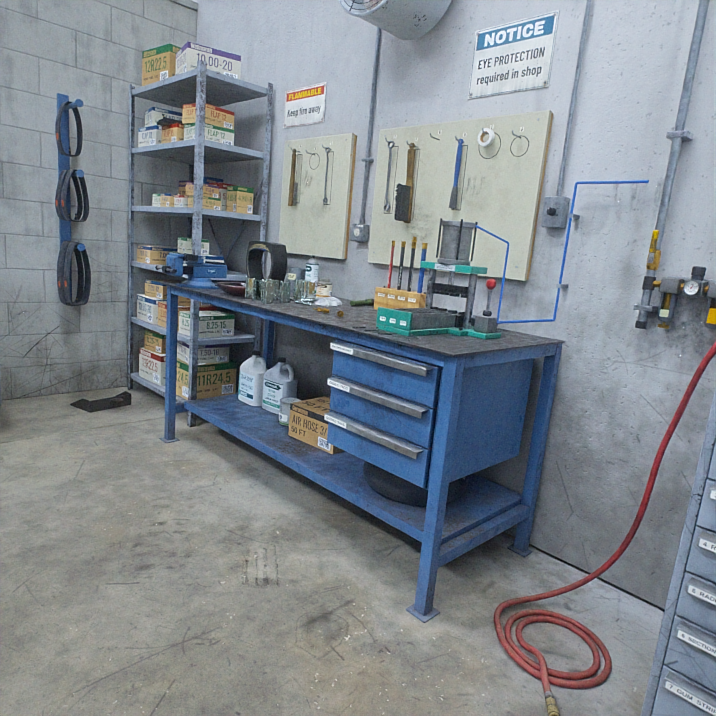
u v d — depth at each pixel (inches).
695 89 66.41
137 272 149.51
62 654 57.10
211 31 142.20
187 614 64.77
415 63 96.15
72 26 127.22
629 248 73.23
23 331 133.19
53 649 57.65
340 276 114.31
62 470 98.94
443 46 91.72
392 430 69.47
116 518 84.46
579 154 76.99
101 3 130.35
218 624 63.58
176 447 114.17
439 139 91.83
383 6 83.55
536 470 82.27
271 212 129.75
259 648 60.45
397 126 100.18
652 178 70.57
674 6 67.31
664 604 73.59
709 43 65.03
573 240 78.56
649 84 69.96
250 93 123.75
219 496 94.59
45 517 82.90
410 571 77.62
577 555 81.86
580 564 81.63
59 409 130.49
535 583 77.51
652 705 51.60
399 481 77.71
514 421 78.68
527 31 80.86
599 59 74.07
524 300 84.78
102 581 69.31
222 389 136.22
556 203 78.11
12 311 130.69
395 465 69.57
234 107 137.39
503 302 87.42
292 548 80.68
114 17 132.87
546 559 84.07
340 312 82.41
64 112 128.66
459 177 89.63
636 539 75.54
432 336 71.72
